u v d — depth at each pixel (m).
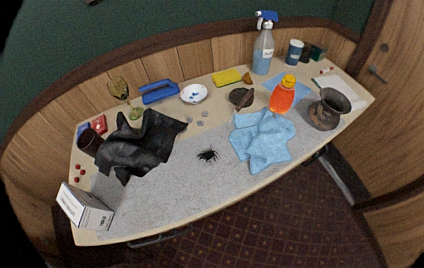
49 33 0.190
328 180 1.163
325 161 1.263
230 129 0.457
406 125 0.487
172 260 0.763
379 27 0.453
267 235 0.911
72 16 0.220
